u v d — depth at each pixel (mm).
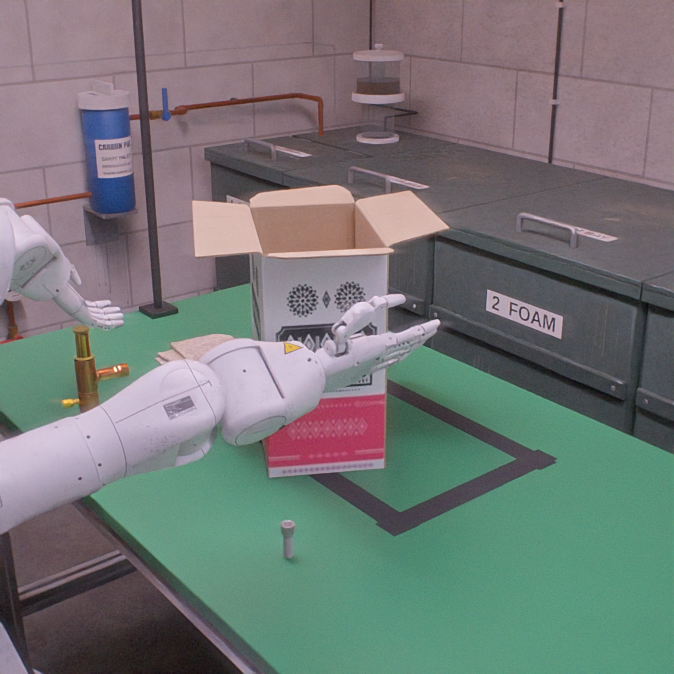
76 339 1437
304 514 1301
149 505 1323
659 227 2005
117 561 2113
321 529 1267
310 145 2823
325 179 2420
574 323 1850
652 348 1718
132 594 2359
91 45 2621
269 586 1155
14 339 2649
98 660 2140
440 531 1261
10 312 2656
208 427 988
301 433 1370
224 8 2826
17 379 1707
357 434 1383
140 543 1241
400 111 3167
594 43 2506
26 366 1759
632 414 1800
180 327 1933
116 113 2555
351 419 1373
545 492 1348
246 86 2946
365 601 1128
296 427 1365
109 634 2222
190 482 1379
